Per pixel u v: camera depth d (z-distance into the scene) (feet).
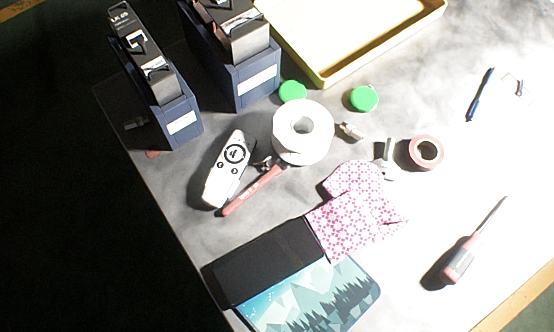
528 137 2.400
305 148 2.167
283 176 2.292
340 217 2.166
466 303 2.053
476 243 2.089
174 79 1.893
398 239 2.171
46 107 5.585
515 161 2.342
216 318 4.633
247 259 2.089
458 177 2.302
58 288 4.718
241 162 2.243
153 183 2.267
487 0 2.784
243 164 2.245
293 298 2.044
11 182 5.183
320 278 2.081
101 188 5.172
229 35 1.931
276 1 2.715
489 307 2.046
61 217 5.028
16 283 4.727
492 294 2.069
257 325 1.996
